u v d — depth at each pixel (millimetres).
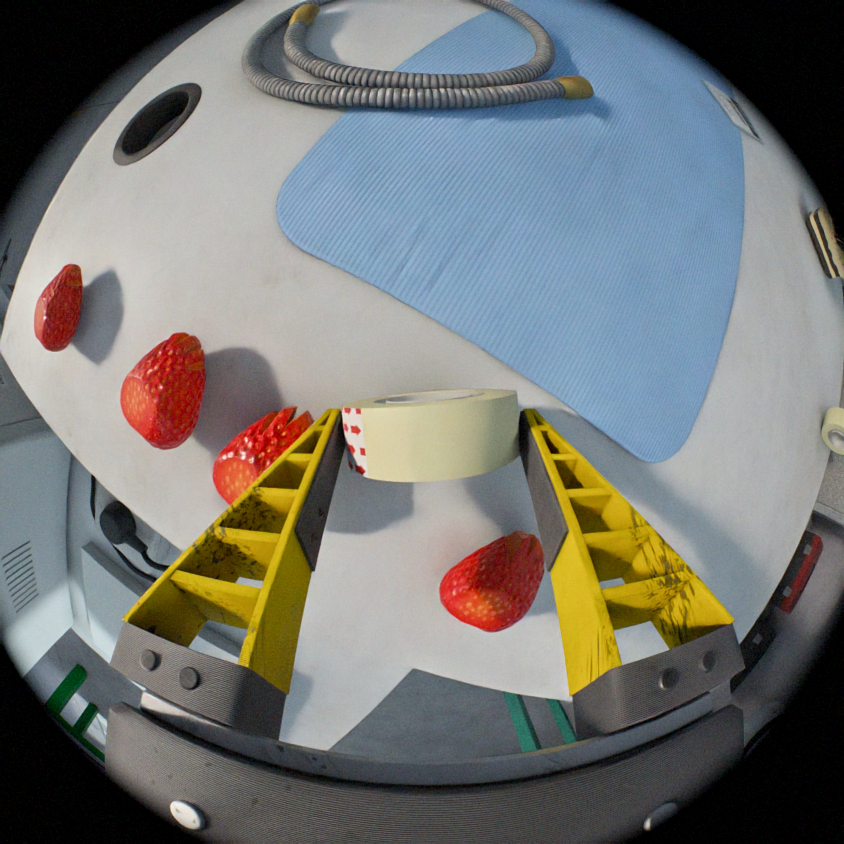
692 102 114
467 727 1091
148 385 105
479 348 141
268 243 129
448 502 150
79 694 1062
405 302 134
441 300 134
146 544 245
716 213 131
